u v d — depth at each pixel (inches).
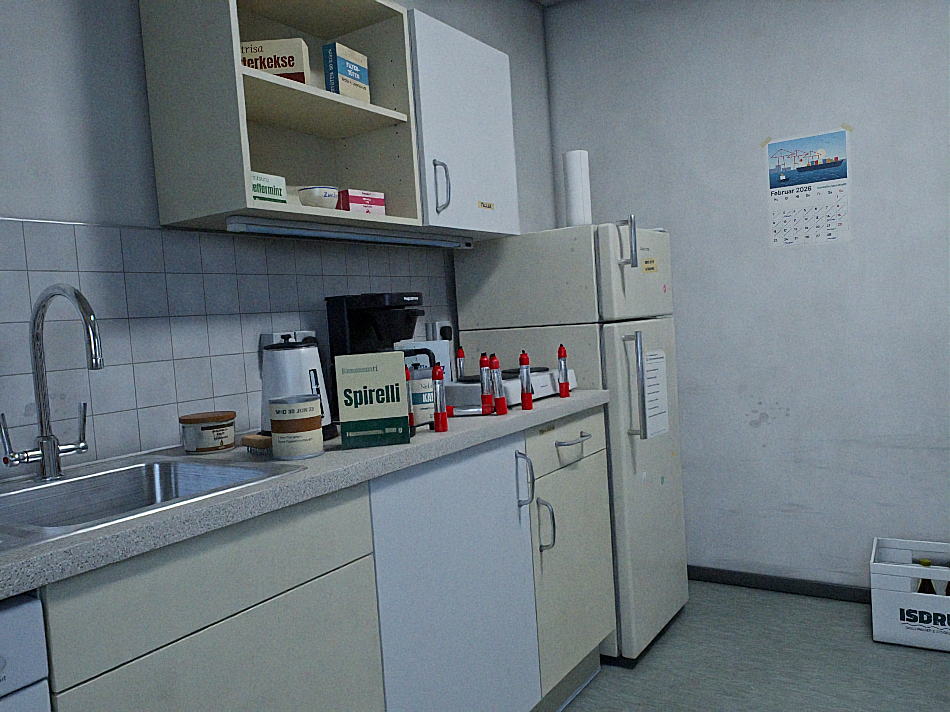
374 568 56.85
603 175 127.32
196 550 43.71
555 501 81.15
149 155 67.03
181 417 63.56
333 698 52.66
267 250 77.54
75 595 37.83
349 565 54.31
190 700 43.16
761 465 117.17
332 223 73.81
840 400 110.22
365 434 60.46
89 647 38.36
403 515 59.56
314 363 66.14
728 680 90.74
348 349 79.39
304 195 71.10
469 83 87.62
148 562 41.18
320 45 84.08
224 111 61.61
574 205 98.14
